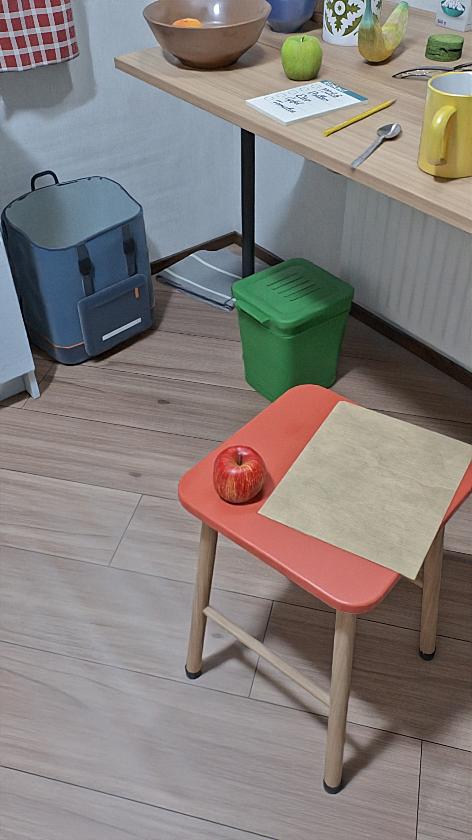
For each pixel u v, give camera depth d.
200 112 2.033
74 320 1.796
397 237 1.630
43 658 1.270
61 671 1.251
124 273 1.833
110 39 1.775
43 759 1.143
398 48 1.295
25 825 1.075
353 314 2.026
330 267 2.040
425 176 0.915
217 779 1.117
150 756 1.144
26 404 1.773
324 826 1.068
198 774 1.123
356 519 0.903
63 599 1.358
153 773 1.125
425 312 1.656
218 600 1.351
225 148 2.149
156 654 1.272
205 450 1.646
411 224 1.584
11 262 1.917
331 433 1.019
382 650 1.273
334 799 1.094
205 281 2.146
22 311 1.966
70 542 1.457
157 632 1.304
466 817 1.075
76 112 1.816
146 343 1.954
